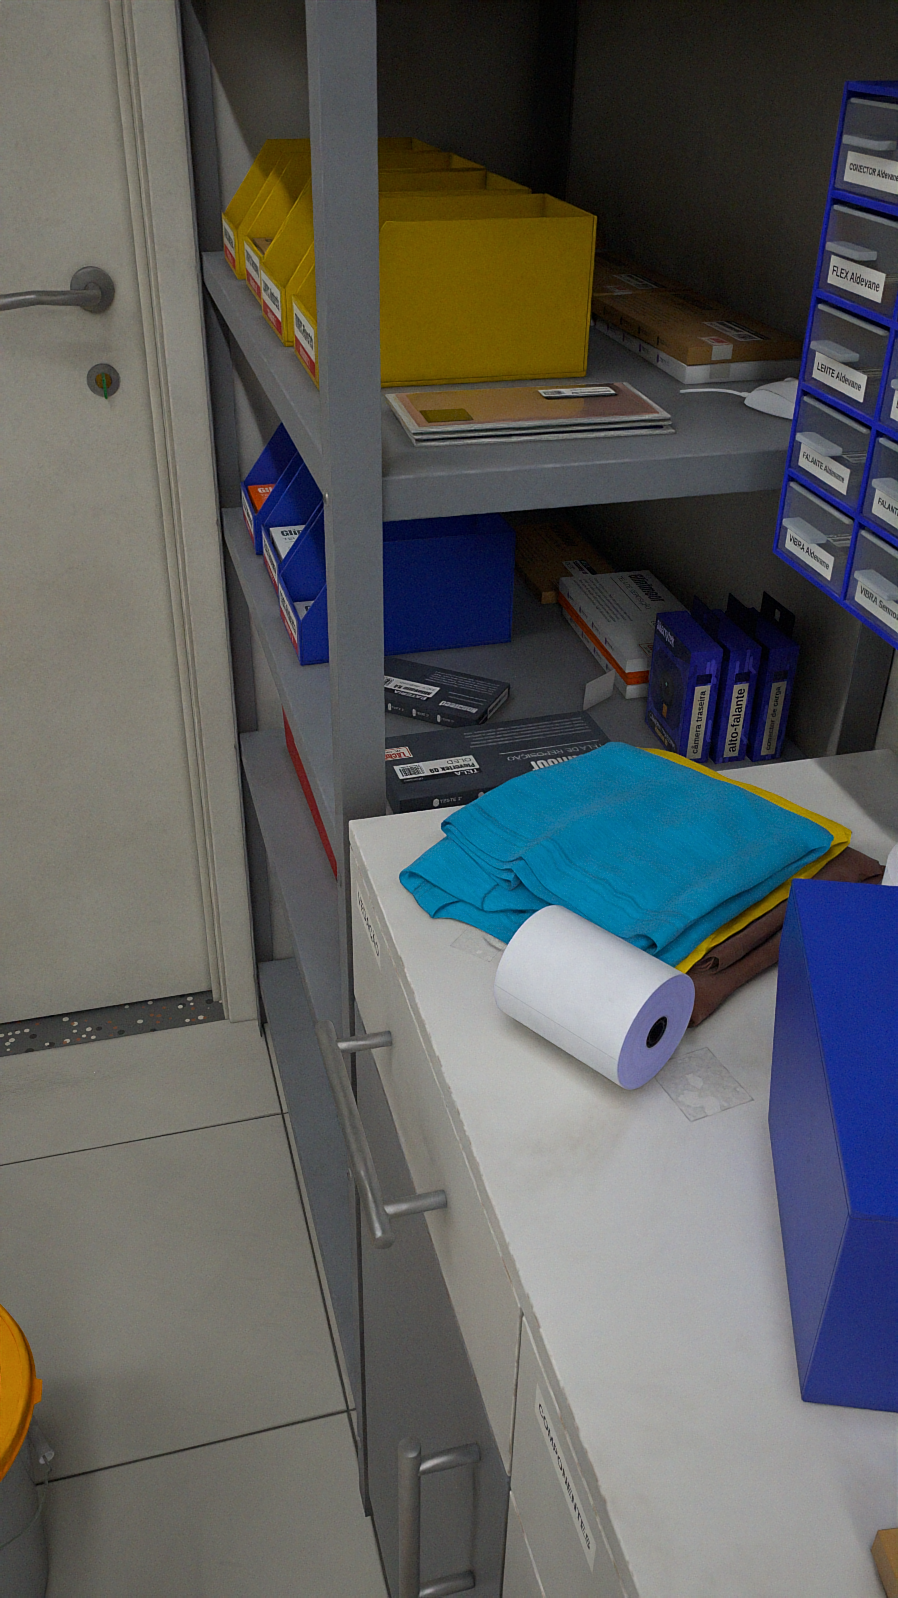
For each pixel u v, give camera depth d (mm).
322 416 761
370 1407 1163
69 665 1674
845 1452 495
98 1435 1403
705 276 1138
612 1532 473
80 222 1416
